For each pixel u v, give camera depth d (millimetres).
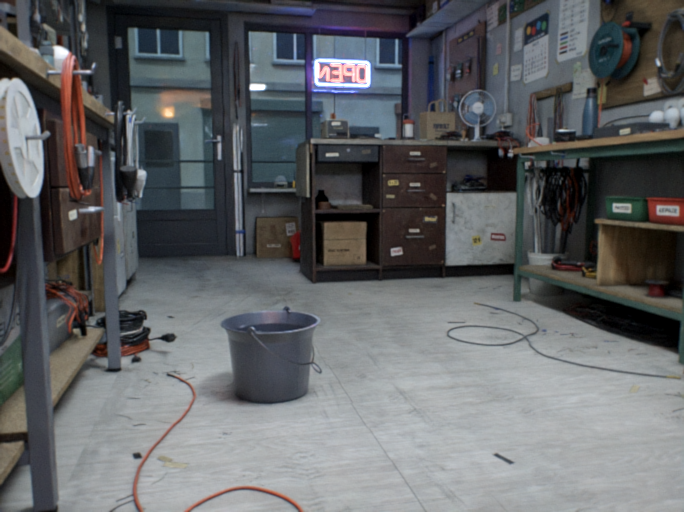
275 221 5350
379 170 3995
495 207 4181
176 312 3091
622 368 2135
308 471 1376
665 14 2839
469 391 1903
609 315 2732
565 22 3646
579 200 3344
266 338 1748
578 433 1581
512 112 4306
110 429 1616
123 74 5193
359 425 1638
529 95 4075
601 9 3240
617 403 1796
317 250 4443
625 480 1331
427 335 2607
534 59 3998
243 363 1795
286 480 1335
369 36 5739
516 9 4180
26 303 1135
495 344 2434
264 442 1532
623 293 2499
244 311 3110
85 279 3004
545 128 3897
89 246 2958
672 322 2837
